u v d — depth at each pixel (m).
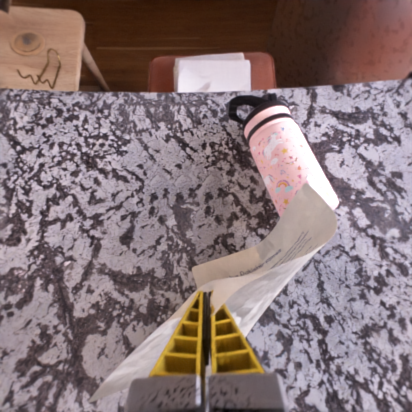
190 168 0.470
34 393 0.368
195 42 1.551
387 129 0.483
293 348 0.374
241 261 0.412
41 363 0.379
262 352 0.373
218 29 1.575
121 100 0.522
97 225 0.440
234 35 1.557
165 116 0.508
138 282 0.408
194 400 0.111
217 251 0.420
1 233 0.440
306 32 1.121
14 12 1.022
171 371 0.137
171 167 0.472
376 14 0.891
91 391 0.366
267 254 0.400
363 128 0.485
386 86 0.511
